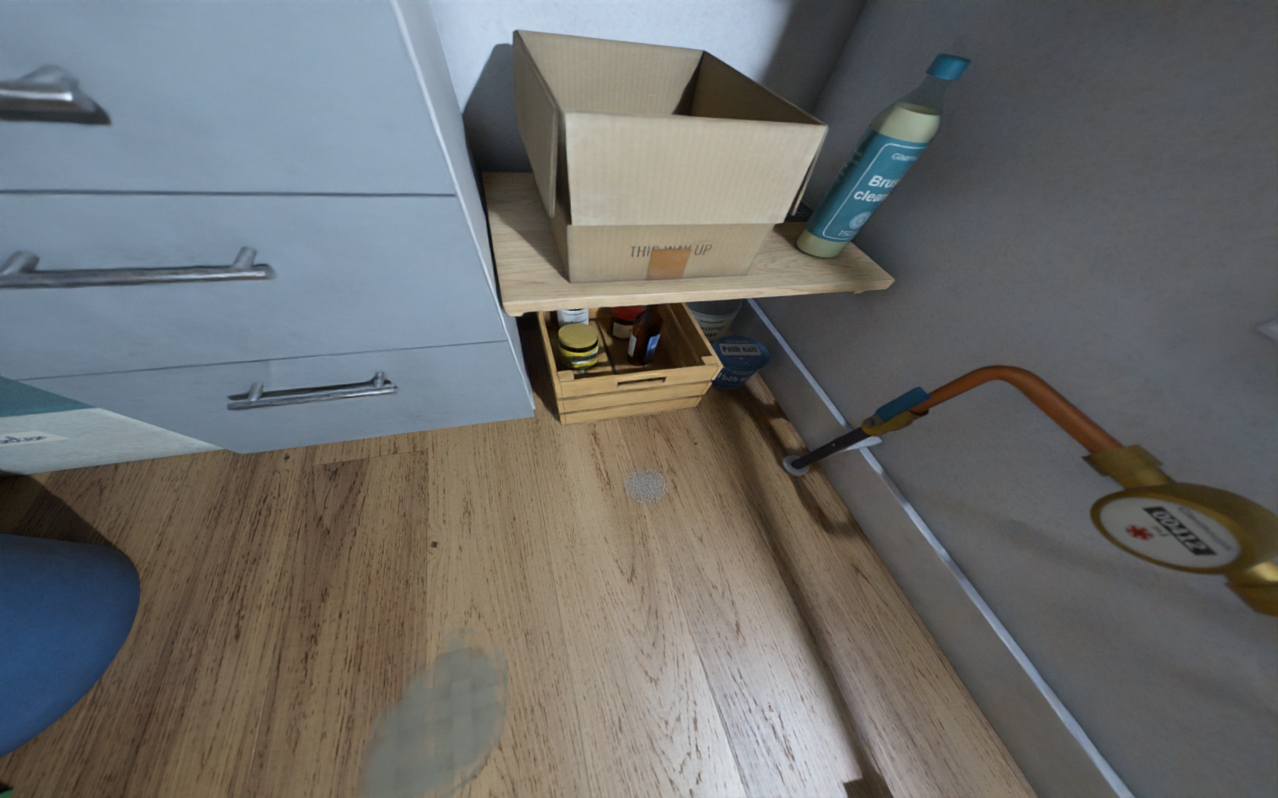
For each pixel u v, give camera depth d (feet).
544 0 1.486
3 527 1.848
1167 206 1.050
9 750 1.385
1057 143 1.228
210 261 0.957
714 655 1.868
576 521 2.197
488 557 2.022
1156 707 1.290
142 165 0.745
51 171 0.723
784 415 2.883
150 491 2.026
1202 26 0.943
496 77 1.679
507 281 1.438
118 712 1.509
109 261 0.904
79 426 1.690
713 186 1.164
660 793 1.549
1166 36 0.995
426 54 0.921
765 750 1.670
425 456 2.334
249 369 1.365
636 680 1.770
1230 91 0.926
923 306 1.759
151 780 1.411
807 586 2.124
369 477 2.212
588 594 1.969
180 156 0.744
